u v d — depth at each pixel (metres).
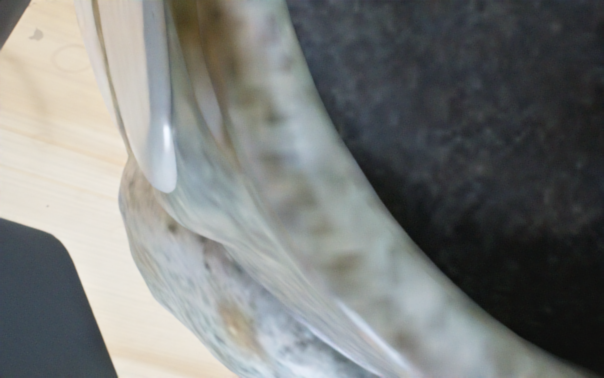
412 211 0.169
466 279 0.167
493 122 0.171
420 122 0.170
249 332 0.116
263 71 0.084
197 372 0.333
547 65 0.170
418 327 0.087
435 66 0.170
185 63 0.087
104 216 0.284
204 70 0.087
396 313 0.087
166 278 0.125
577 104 0.171
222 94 0.086
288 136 0.085
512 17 0.169
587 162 0.171
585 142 0.171
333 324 0.103
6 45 0.245
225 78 0.085
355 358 0.112
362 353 0.107
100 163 0.271
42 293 0.051
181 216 0.103
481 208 0.171
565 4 0.169
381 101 0.170
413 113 0.170
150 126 0.095
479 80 0.170
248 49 0.084
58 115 0.260
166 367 0.330
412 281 0.087
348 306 0.087
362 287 0.087
